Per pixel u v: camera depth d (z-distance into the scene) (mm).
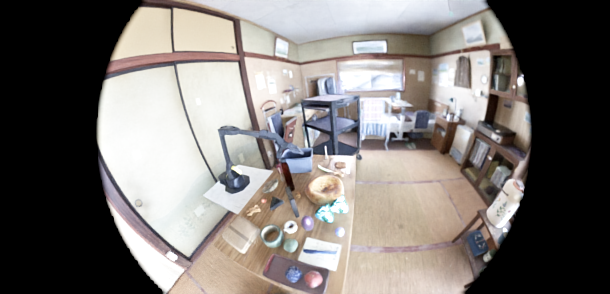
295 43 2916
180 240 645
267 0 1051
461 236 504
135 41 309
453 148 1525
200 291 410
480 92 988
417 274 498
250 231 455
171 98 735
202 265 641
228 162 765
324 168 890
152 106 580
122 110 343
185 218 768
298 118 2136
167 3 395
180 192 784
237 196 736
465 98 1378
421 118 2083
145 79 486
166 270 366
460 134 1349
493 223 275
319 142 2892
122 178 321
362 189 1494
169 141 737
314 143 2876
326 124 1897
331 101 1410
